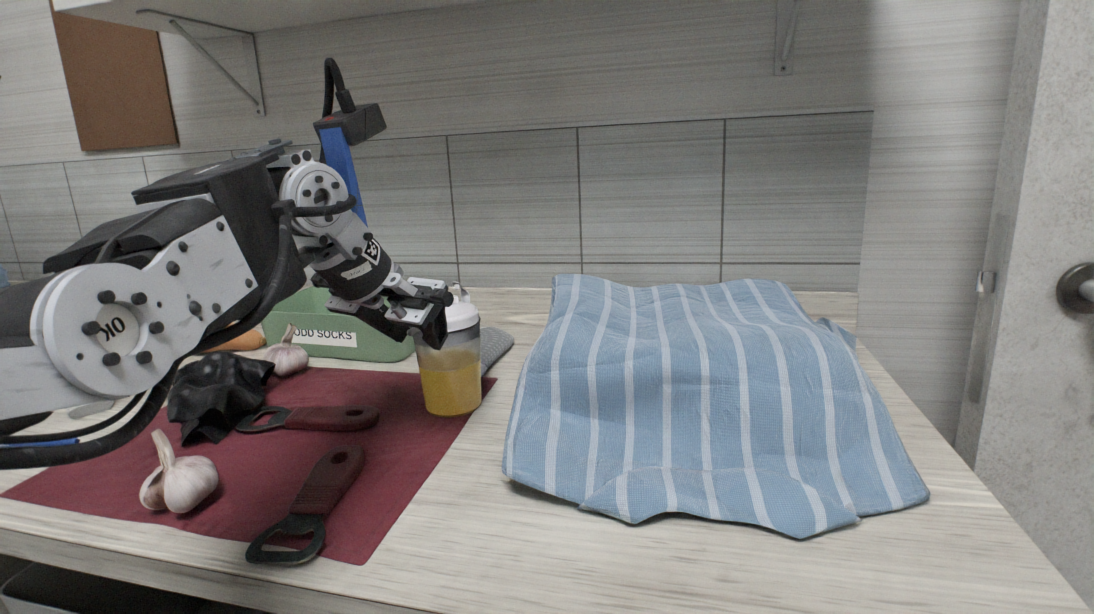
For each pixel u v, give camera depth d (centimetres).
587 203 81.6
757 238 76.9
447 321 56.1
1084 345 54.6
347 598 36.3
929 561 36.1
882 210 72.4
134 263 25.9
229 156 94.7
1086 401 55.9
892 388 60.2
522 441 48.3
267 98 90.4
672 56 73.9
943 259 72.1
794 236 75.7
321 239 42.7
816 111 71.0
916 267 73.1
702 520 41.4
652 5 72.9
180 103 94.8
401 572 37.9
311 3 72.9
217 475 46.5
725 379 48.7
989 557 36.1
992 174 68.3
